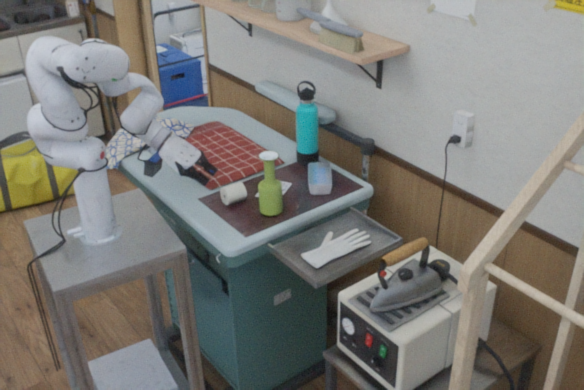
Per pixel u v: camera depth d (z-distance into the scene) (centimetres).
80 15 392.7
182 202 201.9
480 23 165.5
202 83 448.0
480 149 179.4
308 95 207.6
